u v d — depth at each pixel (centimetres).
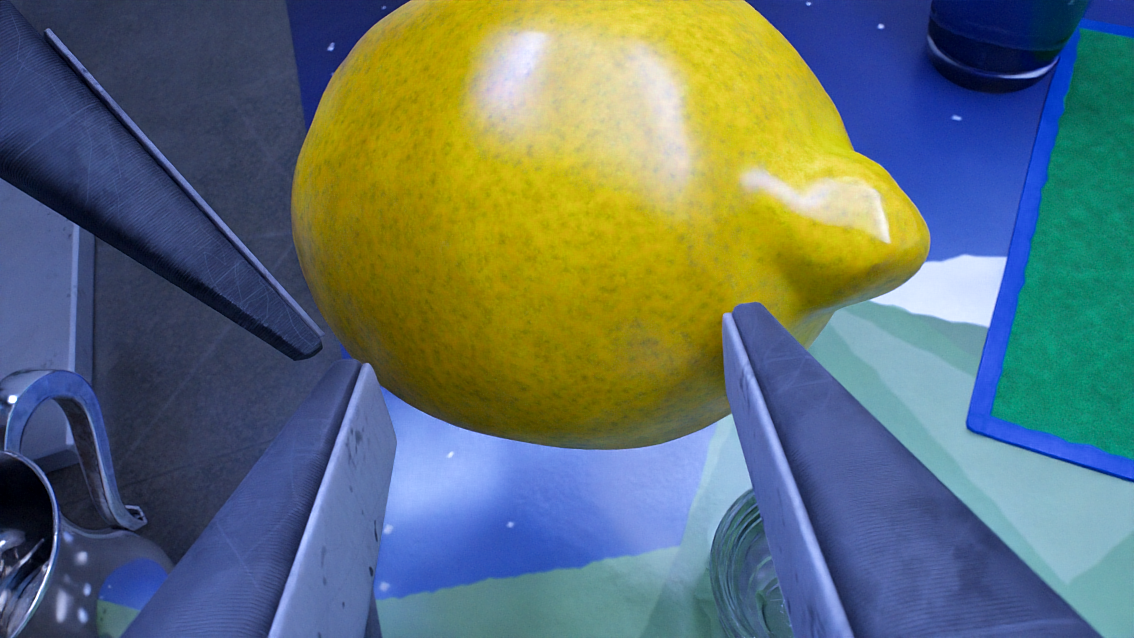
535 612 31.2
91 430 26.9
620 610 30.8
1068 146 38.7
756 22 11.2
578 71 10.0
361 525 8.6
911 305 35.8
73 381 25.9
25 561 27.9
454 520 33.4
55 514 22.3
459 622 31.4
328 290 12.2
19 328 38.9
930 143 40.0
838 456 7.1
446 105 10.4
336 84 12.3
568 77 10.0
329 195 11.5
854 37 44.1
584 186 9.7
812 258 9.9
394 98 11.0
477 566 32.3
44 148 11.9
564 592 31.4
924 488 6.7
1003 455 32.1
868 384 34.2
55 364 37.6
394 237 10.8
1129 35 41.6
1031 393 32.9
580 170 9.7
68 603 23.2
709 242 9.8
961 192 38.4
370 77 11.6
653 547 31.8
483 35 10.6
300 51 48.7
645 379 10.5
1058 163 38.2
